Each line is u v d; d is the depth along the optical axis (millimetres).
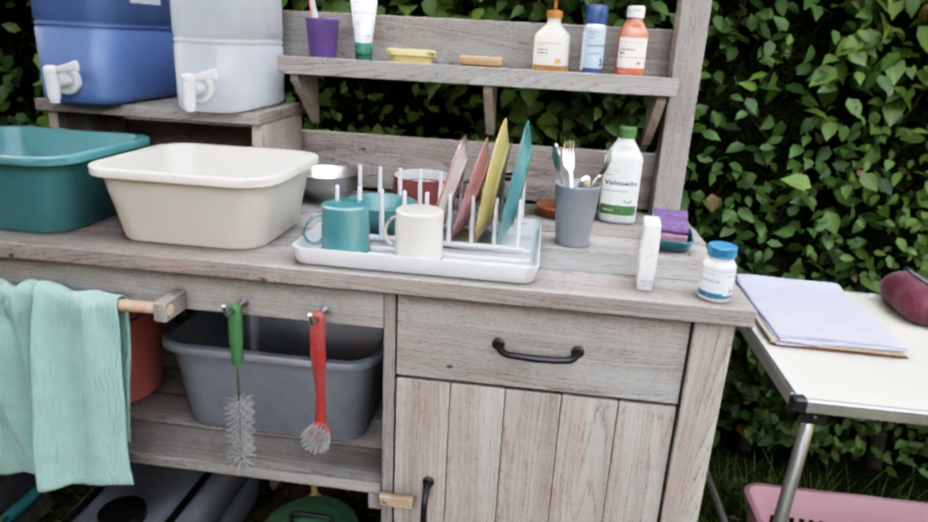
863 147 1695
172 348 1256
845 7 1706
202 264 1070
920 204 1674
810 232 1727
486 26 1471
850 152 1670
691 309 990
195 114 1352
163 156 1298
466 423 1131
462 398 1117
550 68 1395
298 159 1311
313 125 1944
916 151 1754
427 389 1120
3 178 1111
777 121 1828
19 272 1151
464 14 1832
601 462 1121
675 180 1463
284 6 1885
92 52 1291
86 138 1362
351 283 1047
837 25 1723
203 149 1333
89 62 1295
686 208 1848
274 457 1253
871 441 2059
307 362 1226
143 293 1133
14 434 1167
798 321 1294
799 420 1067
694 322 1021
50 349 1103
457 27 1480
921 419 1022
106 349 1097
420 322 1084
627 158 1370
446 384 1113
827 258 1846
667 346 1043
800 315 1325
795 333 1232
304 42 1532
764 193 1833
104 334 1090
